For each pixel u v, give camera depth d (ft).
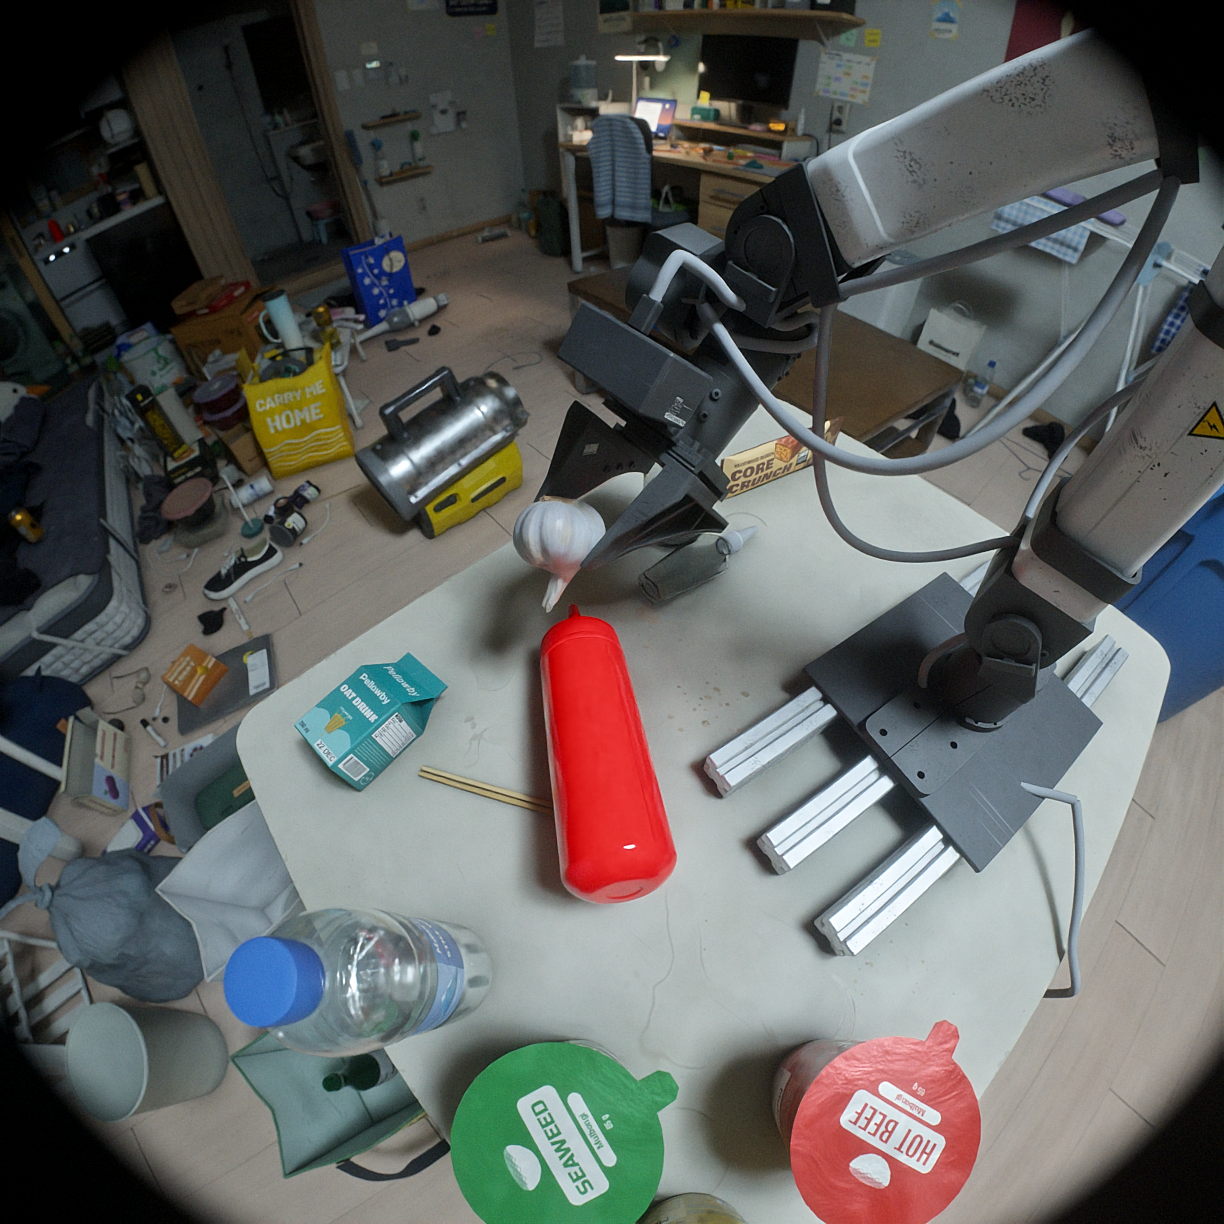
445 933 0.845
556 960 1.033
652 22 6.533
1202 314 0.434
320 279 9.832
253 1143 2.114
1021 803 1.074
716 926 1.071
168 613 4.534
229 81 8.513
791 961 1.020
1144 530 0.652
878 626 1.384
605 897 0.903
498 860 1.161
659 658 1.486
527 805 1.225
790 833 1.085
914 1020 0.924
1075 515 0.727
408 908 1.090
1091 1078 2.200
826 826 1.091
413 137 8.945
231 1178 1.948
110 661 4.127
